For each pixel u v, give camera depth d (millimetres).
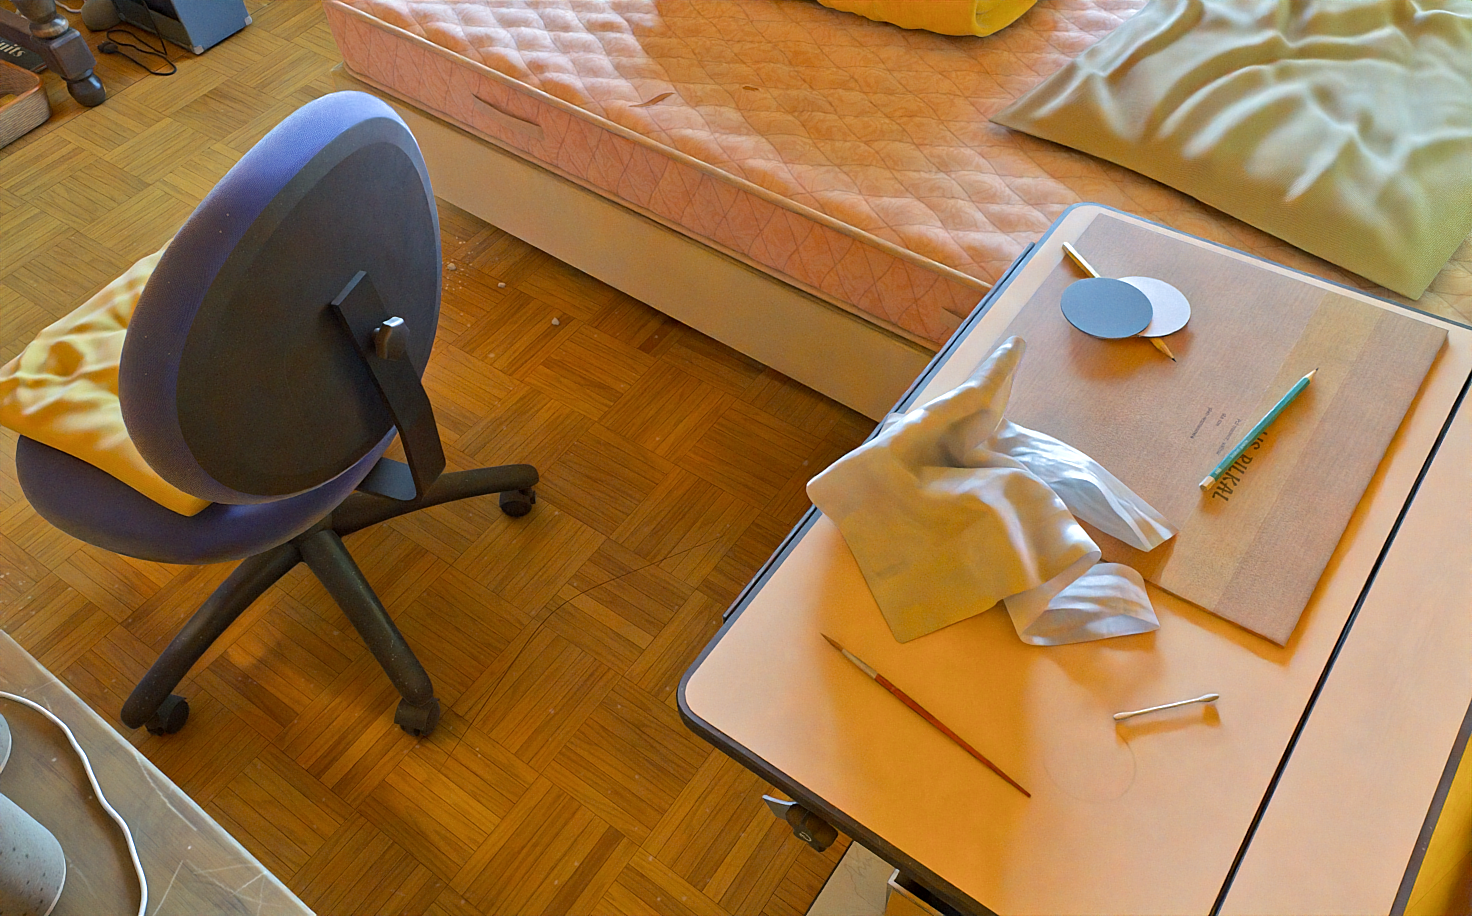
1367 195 1465
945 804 826
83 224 2571
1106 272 1142
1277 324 1083
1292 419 1012
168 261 1132
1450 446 989
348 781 1704
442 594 1894
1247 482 974
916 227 1585
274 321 1232
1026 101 1683
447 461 2072
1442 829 988
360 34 2097
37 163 2723
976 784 833
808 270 1721
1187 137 1573
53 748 954
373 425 1449
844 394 1860
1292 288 1110
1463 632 883
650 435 2075
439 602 1885
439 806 1669
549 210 2064
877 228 1602
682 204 1812
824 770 847
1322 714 849
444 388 2186
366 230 1327
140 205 2601
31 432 1507
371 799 1684
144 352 1140
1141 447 1005
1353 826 799
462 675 1798
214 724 1780
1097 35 1836
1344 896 772
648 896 1568
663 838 1615
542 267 2382
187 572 1962
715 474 2008
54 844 879
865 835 816
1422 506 954
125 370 1151
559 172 1971
